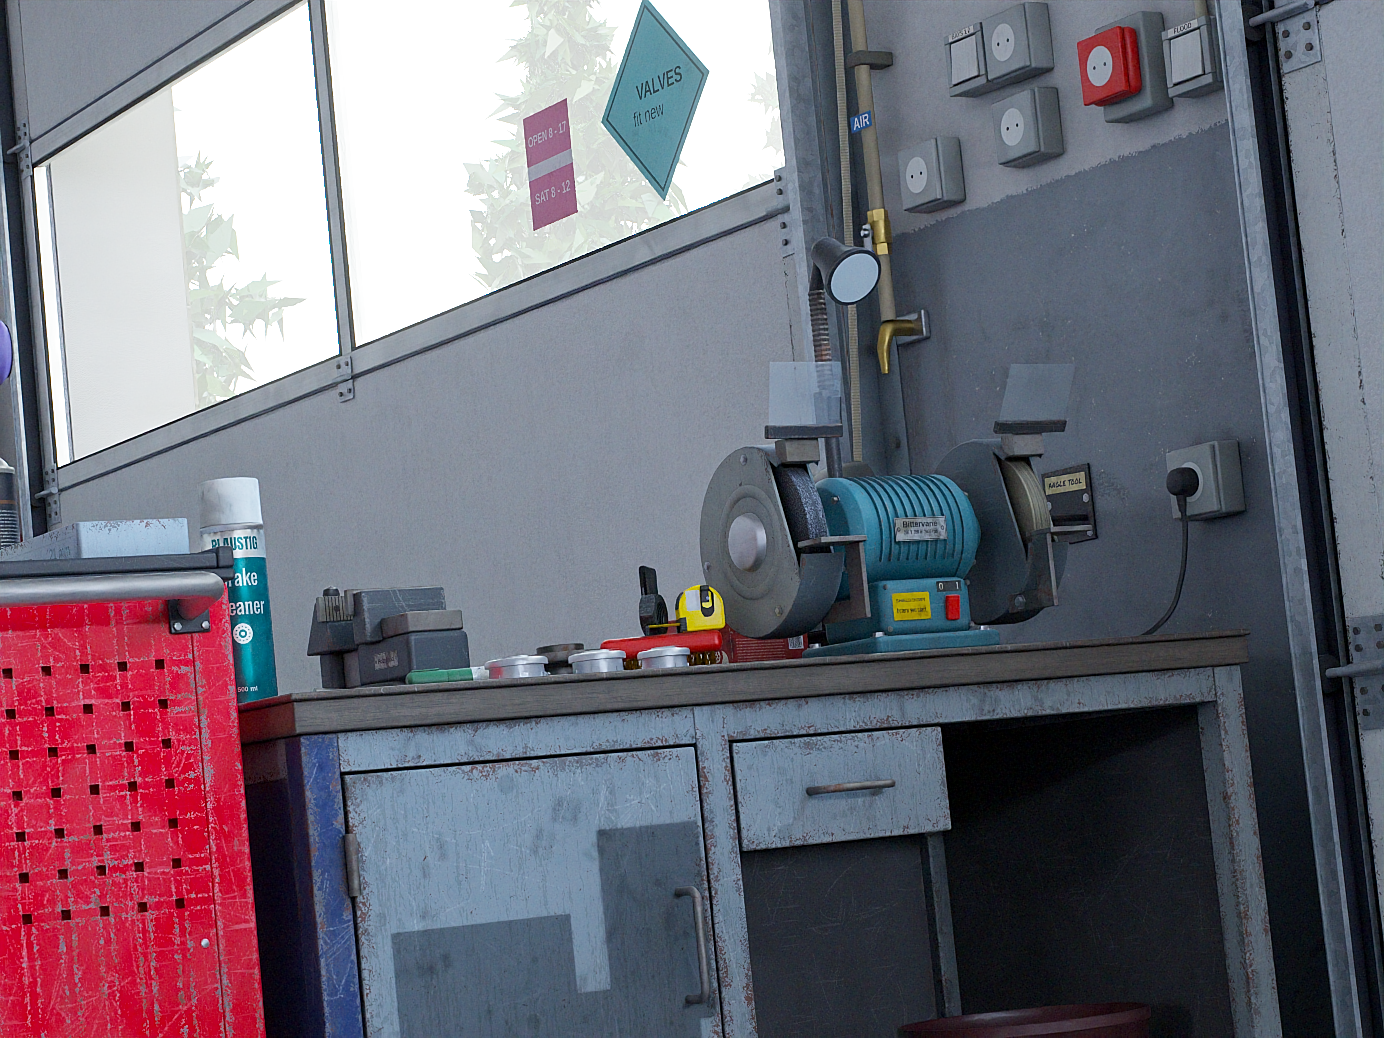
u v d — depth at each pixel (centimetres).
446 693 328.2
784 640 404.4
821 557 358.5
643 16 517.9
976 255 455.4
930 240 464.3
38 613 311.0
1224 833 381.0
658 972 337.4
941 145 455.7
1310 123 389.6
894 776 356.1
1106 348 432.4
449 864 326.6
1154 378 424.4
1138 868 398.0
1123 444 430.1
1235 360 411.2
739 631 368.7
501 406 558.7
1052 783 411.5
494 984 327.5
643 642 363.3
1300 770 403.8
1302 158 391.0
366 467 602.5
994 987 423.0
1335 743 390.0
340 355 610.9
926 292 465.5
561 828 333.8
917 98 465.8
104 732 312.8
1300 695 388.6
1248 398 409.5
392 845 323.7
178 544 321.4
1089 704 371.5
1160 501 424.3
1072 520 435.0
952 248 460.0
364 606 384.8
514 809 331.2
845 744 353.3
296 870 321.9
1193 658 379.1
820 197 474.6
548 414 545.3
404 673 379.6
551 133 543.7
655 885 338.6
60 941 307.8
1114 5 428.7
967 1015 399.0
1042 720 409.2
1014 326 448.8
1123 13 427.2
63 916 310.1
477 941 327.1
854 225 477.1
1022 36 437.5
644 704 340.0
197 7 659.1
